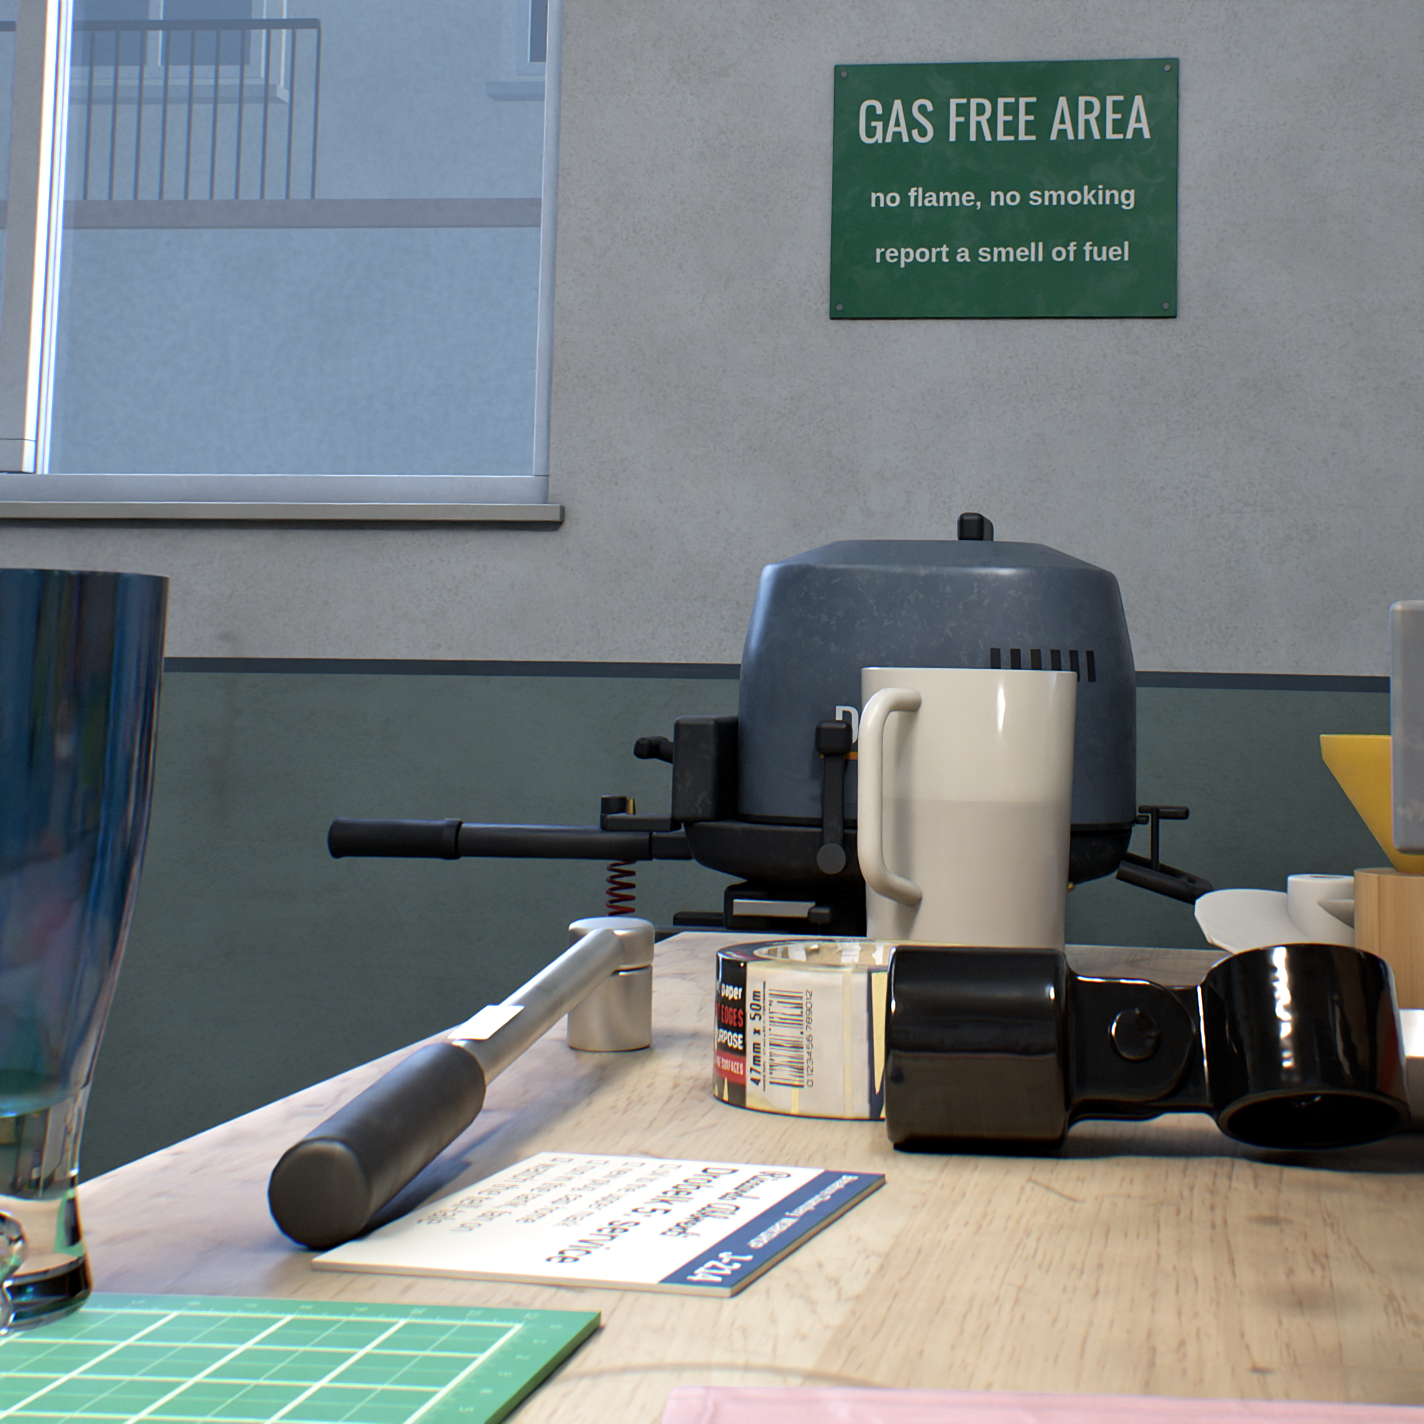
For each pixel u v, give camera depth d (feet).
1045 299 9.646
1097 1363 1.804
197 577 10.013
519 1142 2.617
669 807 9.633
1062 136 9.713
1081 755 7.248
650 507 9.786
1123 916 9.343
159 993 9.830
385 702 9.842
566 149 10.010
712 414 9.796
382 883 9.757
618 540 9.788
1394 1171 2.560
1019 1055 2.540
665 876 9.603
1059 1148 2.635
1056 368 9.624
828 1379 1.744
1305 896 4.168
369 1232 2.186
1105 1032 2.598
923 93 9.813
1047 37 9.785
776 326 9.801
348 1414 1.617
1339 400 9.457
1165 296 9.581
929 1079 2.546
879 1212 2.295
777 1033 2.814
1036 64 9.762
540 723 9.744
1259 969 2.579
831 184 9.838
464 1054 2.481
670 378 9.837
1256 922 4.148
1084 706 7.268
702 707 9.661
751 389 9.785
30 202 10.573
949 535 9.606
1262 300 9.543
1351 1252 2.182
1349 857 9.254
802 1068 2.794
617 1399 1.692
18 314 10.520
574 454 9.855
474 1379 1.696
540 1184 2.359
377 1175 2.137
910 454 9.665
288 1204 2.117
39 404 10.586
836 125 9.847
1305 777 9.309
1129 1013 2.598
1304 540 9.414
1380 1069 2.529
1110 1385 1.749
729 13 9.981
